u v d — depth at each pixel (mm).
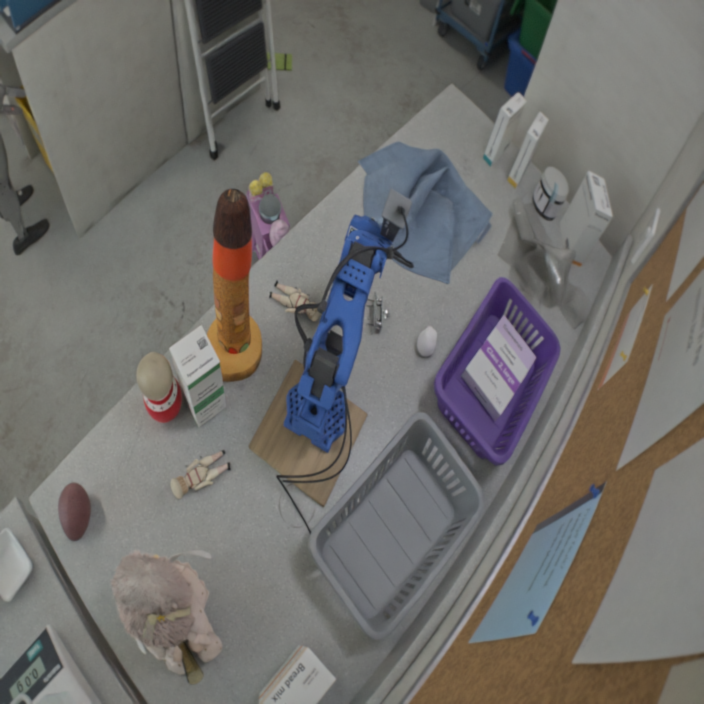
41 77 1474
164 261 2070
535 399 795
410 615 745
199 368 734
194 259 2072
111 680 703
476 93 2504
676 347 360
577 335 925
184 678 710
